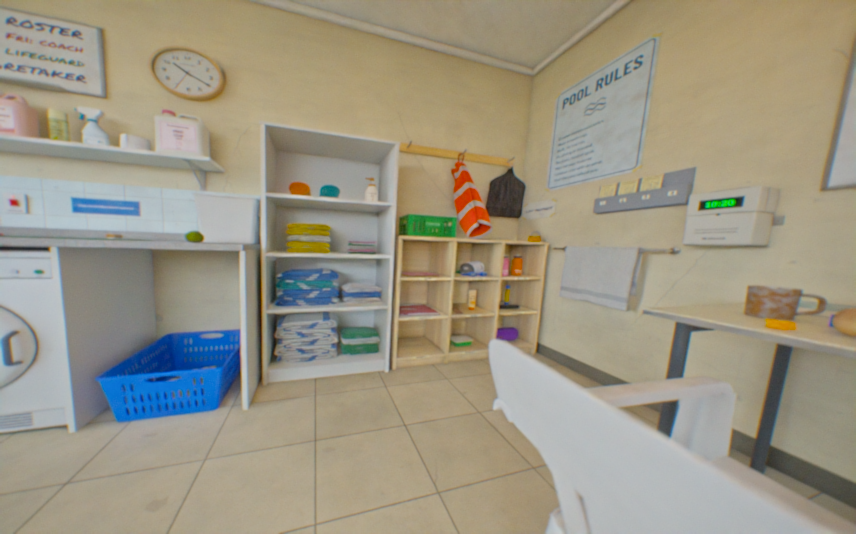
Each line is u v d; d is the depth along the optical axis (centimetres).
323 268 166.0
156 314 156.0
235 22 149.4
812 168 90.2
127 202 145.3
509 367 37.4
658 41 131.0
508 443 105.5
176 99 146.2
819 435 88.3
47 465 88.6
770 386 92.0
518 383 36.4
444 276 174.8
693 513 18.1
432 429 112.2
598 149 158.2
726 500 15.8
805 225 91.3
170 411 114.4
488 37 174.3
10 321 94.6
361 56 170.2
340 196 176.4
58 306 97.8
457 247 205.9
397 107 180.6
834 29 86.6
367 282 189.0
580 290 156.4
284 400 129.5
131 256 134.4
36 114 124.9
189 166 145.8
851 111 82.9
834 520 42.8
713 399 58.3
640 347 137.0
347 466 92.1
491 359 43.2
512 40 176.2
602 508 27.7
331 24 163.1
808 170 90.9
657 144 131.2
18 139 113.8
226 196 137.3
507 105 203.9
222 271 163.0
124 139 128.8
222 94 151.8
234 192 159.6
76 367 104.1
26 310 97.8
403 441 104.8
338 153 163.8
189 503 77.4
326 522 73.3
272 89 158.5
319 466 91.7
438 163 193.9
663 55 129.4
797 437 92.3
